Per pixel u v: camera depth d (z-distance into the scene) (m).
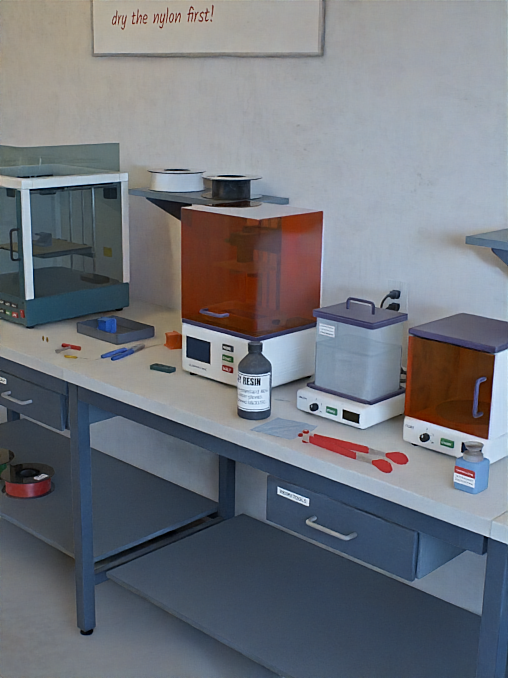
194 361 2.766
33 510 3.489
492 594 1.981
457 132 2.658
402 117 2.773
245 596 2.938
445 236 2.744
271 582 3.022
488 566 1.975
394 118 2.792
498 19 2.516
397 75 2.759
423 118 2.725
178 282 3.568
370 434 2.364
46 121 3.959
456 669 2.589
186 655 3.010
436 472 2.142
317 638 2.723
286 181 3.119
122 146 3.653
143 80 3.507
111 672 2.917
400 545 2.123
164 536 3.787
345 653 2.654
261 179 3.193
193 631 3.142
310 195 3.060
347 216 2.973
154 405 2.587
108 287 3.473
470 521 1.947
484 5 2.536
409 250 2.837
